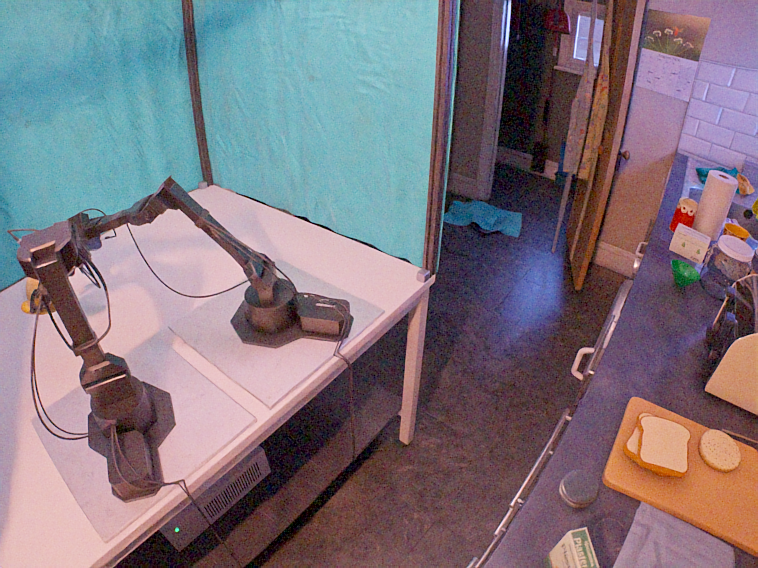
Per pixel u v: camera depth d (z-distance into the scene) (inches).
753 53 66.69
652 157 90.60
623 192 99.54
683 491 23.91
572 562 18.51
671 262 47.88
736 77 69.92
